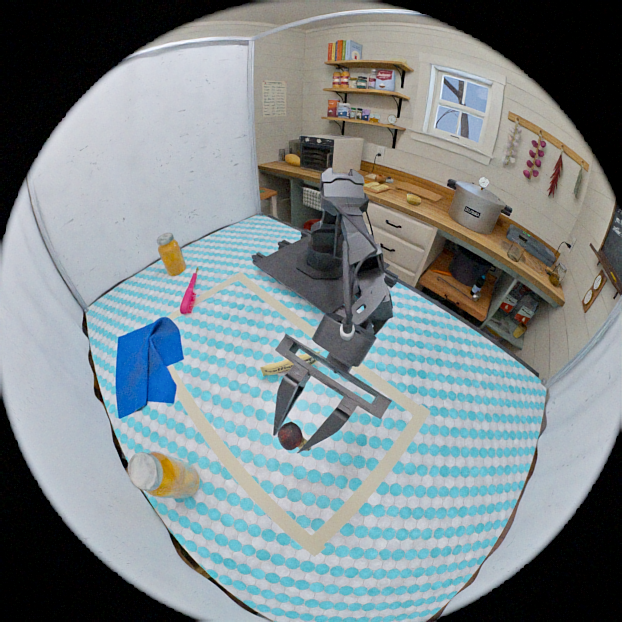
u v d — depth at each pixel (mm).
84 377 480
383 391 585
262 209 2226
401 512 382
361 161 1761
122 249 776
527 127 683
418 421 528
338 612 203
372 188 1372
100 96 260
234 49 496
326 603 226
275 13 556
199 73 512
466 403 555
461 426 512
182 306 701
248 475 433
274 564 299
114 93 308
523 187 1002
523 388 573
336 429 237
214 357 631
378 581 265
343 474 446
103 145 444
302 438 245
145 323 697
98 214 605
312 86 1498
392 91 1092
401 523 364
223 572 265
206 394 555
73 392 352
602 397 229
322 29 910
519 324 1148
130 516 238
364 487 425
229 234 1093
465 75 753
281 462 460
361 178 455
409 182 1603
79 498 144
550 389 549
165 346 641
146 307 747
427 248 1317
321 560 311
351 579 275
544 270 956
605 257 398
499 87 606
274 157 1930
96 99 255
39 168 229
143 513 286
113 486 274
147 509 314
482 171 1163
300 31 962
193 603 124
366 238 293
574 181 634
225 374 598
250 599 220
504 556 195
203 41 359
